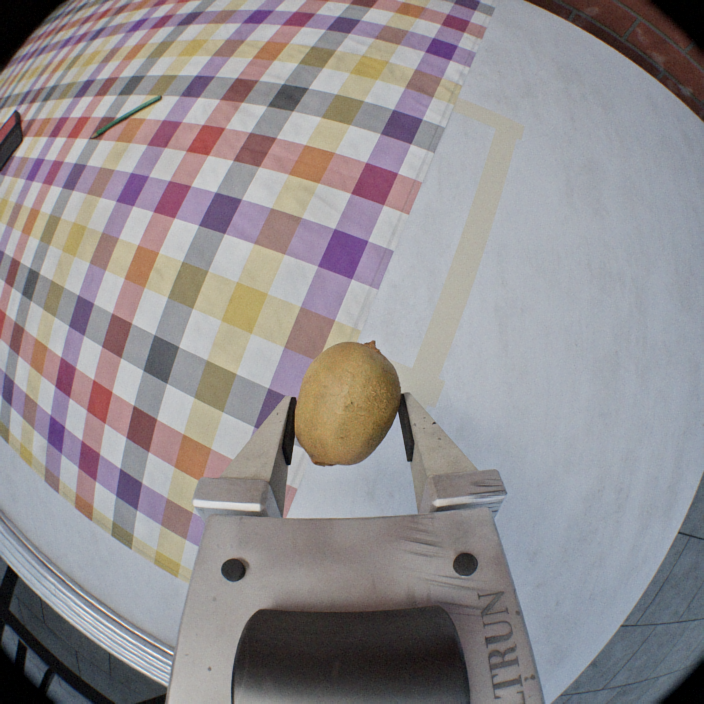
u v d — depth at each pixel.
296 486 0.313
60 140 0.323
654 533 0.305
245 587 0.064
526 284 0.311
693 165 0.305
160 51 0.320
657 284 0.307
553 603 0.308
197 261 0.316
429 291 0.313
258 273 0.315
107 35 0.324
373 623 0.050
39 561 0.302
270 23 0.317
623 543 0.307
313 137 0.315
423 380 0.312
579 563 0.308
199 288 0.316
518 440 0.311
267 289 0.315
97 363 0.318
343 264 0.313
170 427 0.316
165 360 0.316
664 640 1.023
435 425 0.130
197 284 0.316
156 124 0.319
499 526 0.310
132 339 0.317
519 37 0.311
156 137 0.318
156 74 0.320
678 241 0.306
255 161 0.316
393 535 0.077
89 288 0.319
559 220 0.310
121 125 0.320
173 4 0.322
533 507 0.310
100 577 0.319
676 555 1.033
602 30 0.321
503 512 0.310
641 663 1.026
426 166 0.312
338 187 0.314
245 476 0.105
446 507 0.092
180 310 0.316
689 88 0.296
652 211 0.307
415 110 0.313
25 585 1.104
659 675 1.016
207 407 0.315
